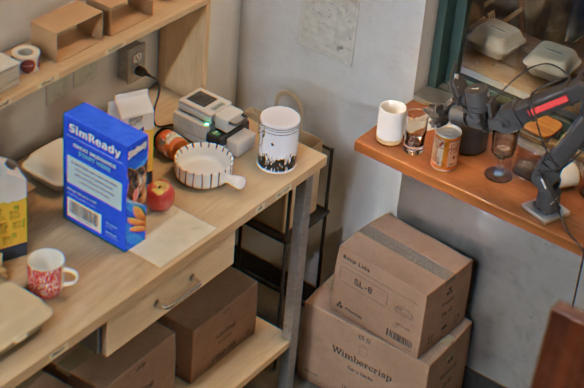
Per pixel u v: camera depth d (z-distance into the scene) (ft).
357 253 13.421
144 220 11.249
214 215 11.744
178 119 12.630
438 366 13.522
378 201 14.188
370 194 14.216
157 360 12.312
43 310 10.193
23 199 10.752
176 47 13.151
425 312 13.089
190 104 12.577
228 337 13.255
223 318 13.047
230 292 13.179
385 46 13.414
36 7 11.653
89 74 12.555
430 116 12.148
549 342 6.111
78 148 11.053
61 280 10.558
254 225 13.772
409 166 12.443
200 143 12.349
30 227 11.325
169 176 12.161
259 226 13.768
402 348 13.424
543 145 11.295
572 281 13.151
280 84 14.376
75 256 11.069
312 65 14.032
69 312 10.489
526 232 13.251
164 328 12.453
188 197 11.924
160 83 13.454
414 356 13.356
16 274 10.800
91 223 11.300
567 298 13.257
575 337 6.033
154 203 11.595
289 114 12.348
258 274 15.581
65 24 11.419
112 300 10.662
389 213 14.162
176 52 13.175
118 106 11.597
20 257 10.983
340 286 13.684
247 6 14.245
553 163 11.713
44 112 12.220
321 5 13.673
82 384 11.809
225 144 12.531
